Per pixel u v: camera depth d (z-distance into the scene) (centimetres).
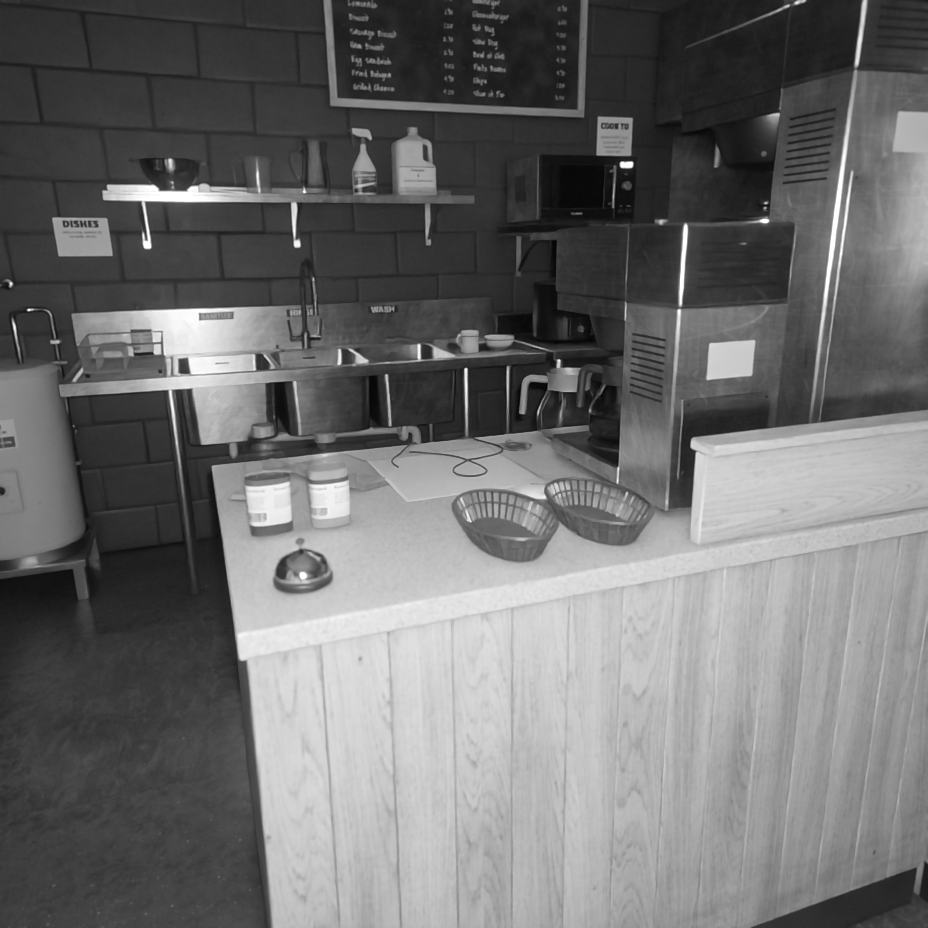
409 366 312.6
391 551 118.7
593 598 114.7
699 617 123.2
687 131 160.8
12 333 294.3
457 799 115.6
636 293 131.5
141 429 343.4
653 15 376.8
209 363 334.9
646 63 381.9
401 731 108.8
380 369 308.7
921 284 136.8
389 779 110.3
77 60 300.9
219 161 326.6
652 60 382.6
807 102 129.9
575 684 117.8
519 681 113.9
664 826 132.8
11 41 292.5
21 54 294.5
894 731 148.1
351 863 111.7
